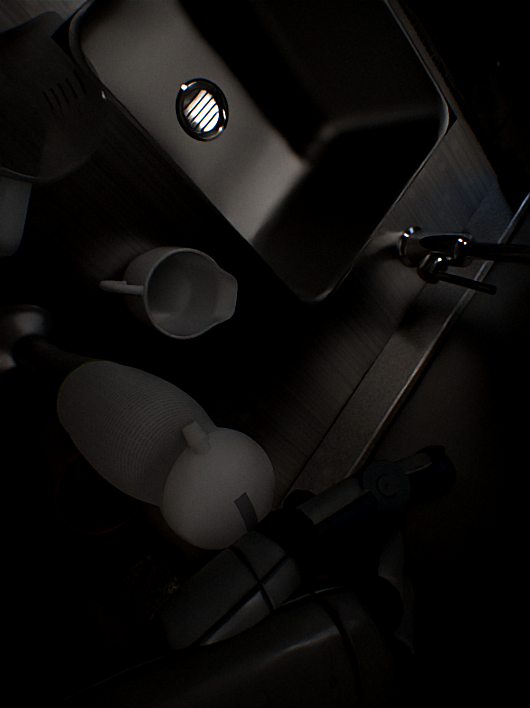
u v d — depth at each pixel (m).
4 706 0.601
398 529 0.204
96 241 0.575
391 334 0.815
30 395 0.566
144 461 0.277
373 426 0.737
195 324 0.592
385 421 0.735
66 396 0.358
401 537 0.202
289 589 0.165
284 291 0.705
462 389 0.708
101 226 0.575
